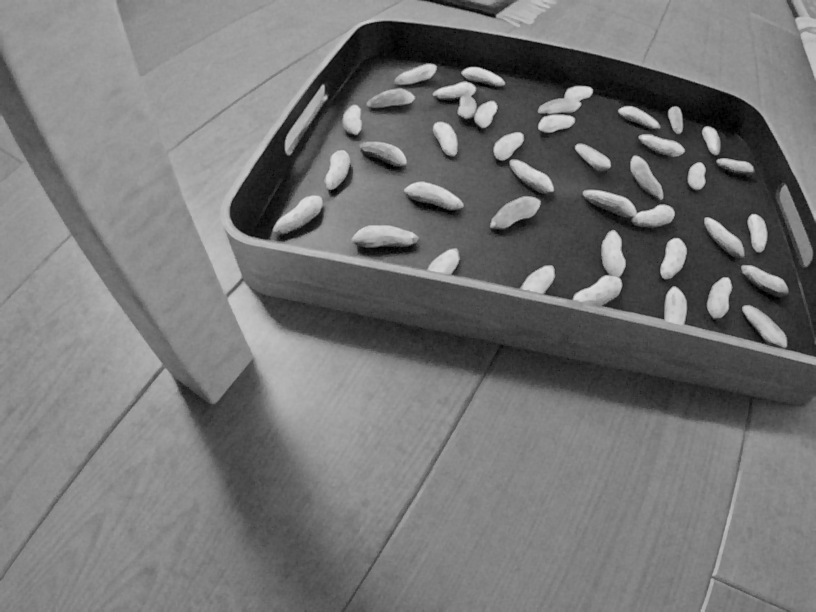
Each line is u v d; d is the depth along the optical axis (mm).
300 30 613
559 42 614
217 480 275
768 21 851
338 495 274
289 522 264
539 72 524
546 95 505
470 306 307
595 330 296
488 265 360
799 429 296
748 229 399
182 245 216
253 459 284
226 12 669
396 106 479
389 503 272
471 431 298
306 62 554
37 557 236
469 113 454
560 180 420
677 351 292
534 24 647
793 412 304
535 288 330
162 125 481
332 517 266
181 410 299
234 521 262
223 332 278
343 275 311
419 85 505
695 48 662
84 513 256
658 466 284
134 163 170
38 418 288
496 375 320
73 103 133
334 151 434
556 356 329
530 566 252
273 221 382
